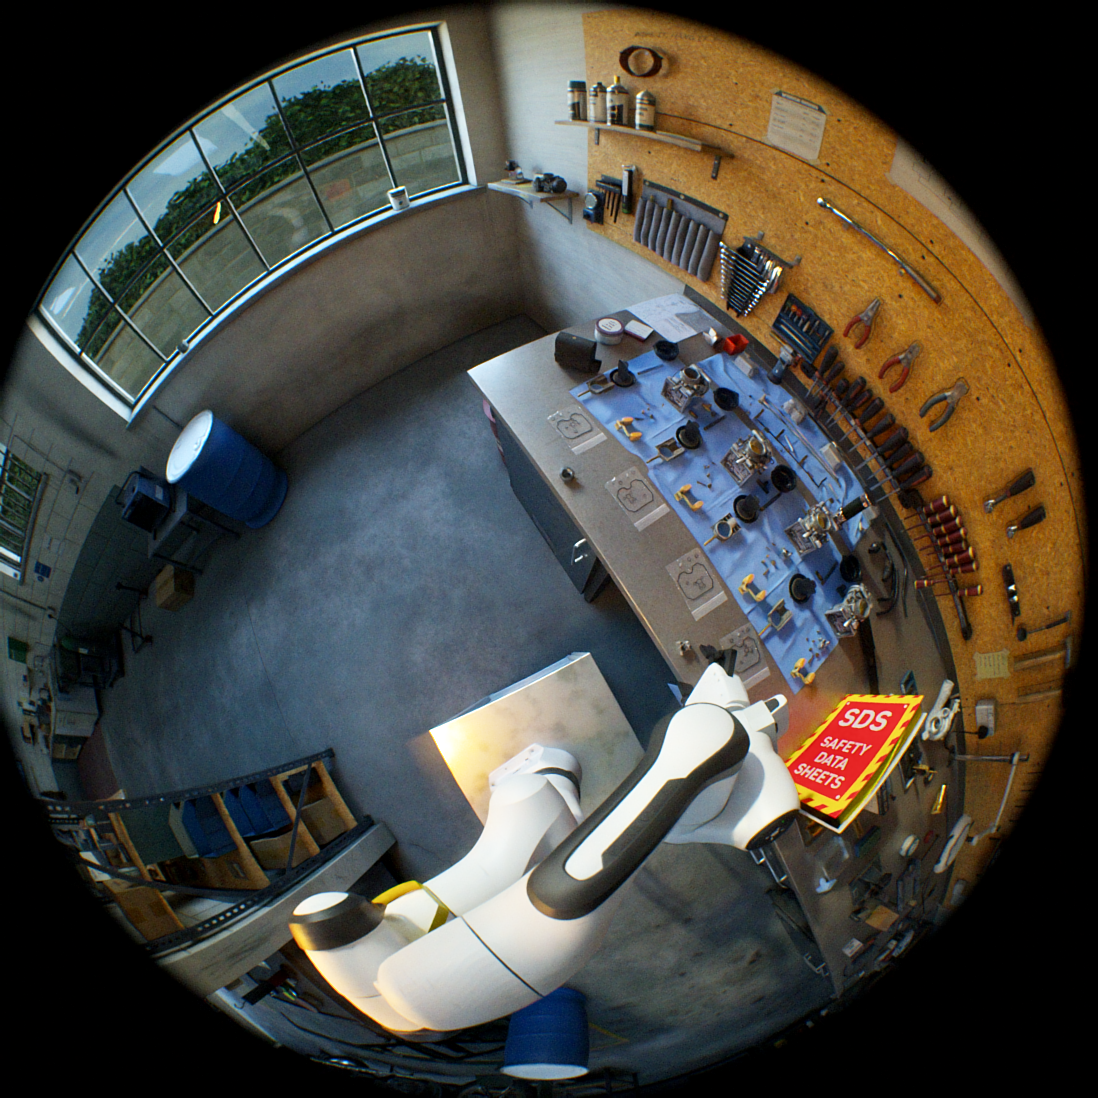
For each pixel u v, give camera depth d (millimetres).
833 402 664
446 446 1865
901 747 303
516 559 1654
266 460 1696
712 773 226
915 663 544
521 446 820
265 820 868
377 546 1724
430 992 85
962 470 338
